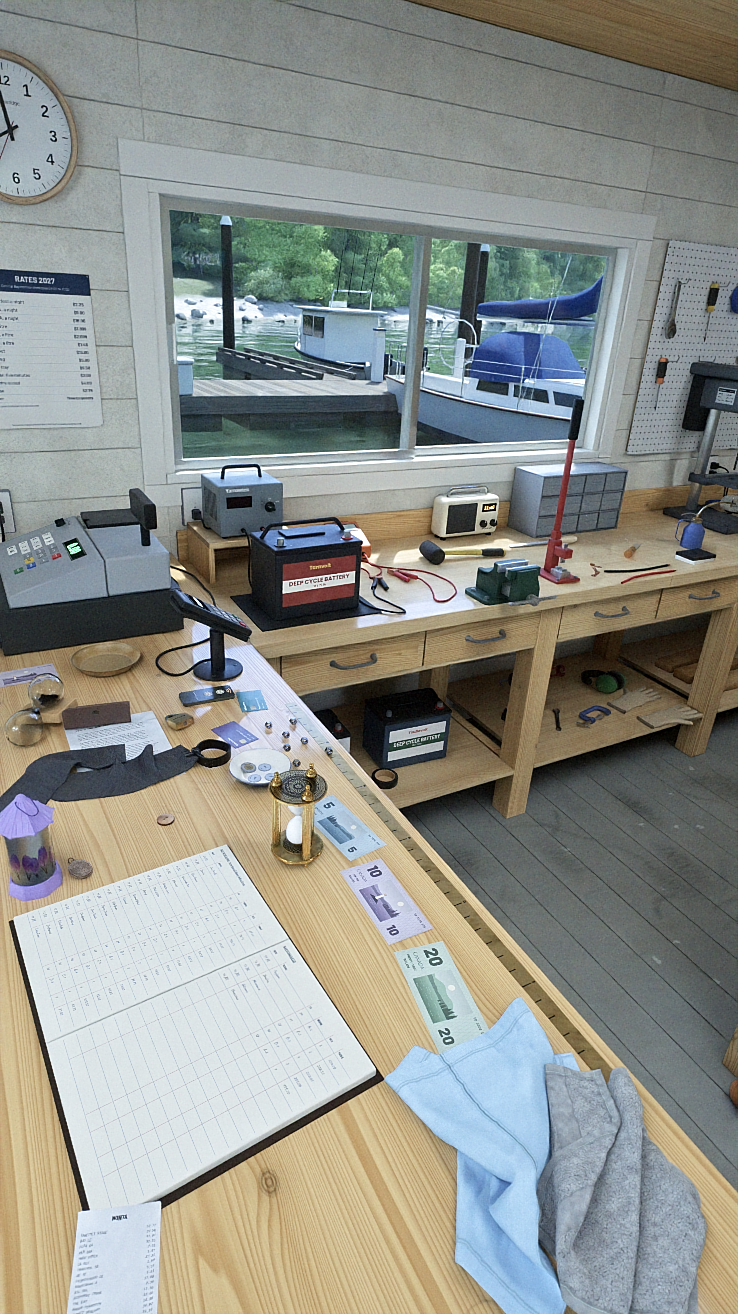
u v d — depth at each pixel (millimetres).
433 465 2706
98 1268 642
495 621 2276
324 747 1398
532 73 2302
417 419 2644
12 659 1650
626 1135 737
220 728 1438
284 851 1108
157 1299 625
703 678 3045
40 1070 800
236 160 2002
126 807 1208
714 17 2039
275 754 1334
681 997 2051
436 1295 639
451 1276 652
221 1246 663
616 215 2642
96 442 2137
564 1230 656
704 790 2954
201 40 1867
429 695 2669
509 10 2078
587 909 2333
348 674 2086
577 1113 773
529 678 2465
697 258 2882
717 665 2977
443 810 2745
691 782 3000
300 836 1097
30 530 2149
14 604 1628
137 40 1808
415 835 1185
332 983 922
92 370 2048
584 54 2356
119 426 2149
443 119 2230
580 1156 723
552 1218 693
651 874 2494
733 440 3422
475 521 2769
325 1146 745
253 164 2026
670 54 2350
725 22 2069
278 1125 749
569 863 2521
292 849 1107
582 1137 746
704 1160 753
